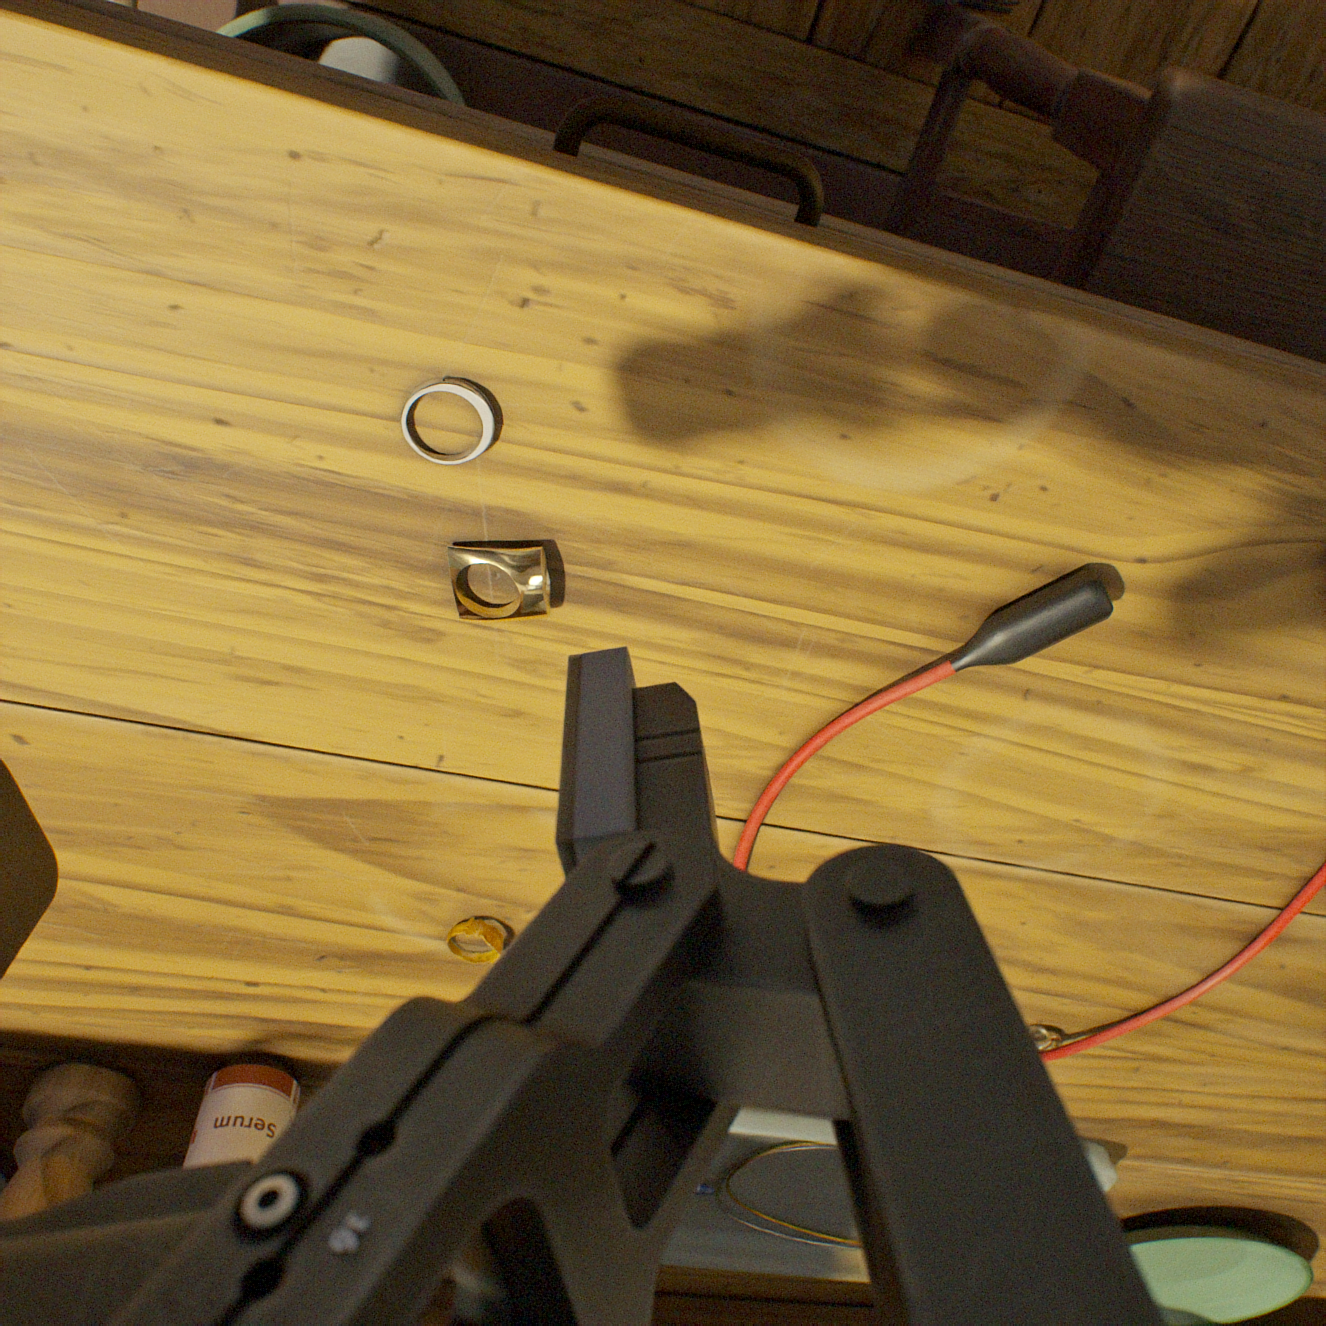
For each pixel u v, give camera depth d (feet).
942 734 1.085
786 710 1.053
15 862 0.437
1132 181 1.669
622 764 0.346
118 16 1.071
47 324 0.788
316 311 0.796
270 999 1.259
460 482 0.885
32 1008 1.240
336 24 2.210
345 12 2.181
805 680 1.032
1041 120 2.999
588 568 0.942
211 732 1.022
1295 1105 1.556
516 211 0.764
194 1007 1.258
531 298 0.801
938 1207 0.201
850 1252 1.731
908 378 0.858
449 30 2.776
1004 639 0.969
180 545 0.902
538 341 0.820
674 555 0.940
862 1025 0.239
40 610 0.930
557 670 1.005
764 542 0.939
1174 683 1.066
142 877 1.128
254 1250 0.197
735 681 1.027
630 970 0.264
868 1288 1.811
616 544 0.930
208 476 0.867
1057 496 0.931
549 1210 0.234
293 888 1.153
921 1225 0.198
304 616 0.952
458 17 2.759
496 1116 0.214
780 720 1.060
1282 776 1.154
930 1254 0.194
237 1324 0.186
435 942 1.220
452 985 1.267
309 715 1.017
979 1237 0.195
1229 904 1.275
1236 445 0.913
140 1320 0.189
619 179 0.781
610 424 0.864
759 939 0.289
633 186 0.776
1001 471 0.913
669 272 0.796
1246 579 0.997
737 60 2.859
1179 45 2.908
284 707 1.009
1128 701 1.076
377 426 0.852
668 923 0.276
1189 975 1.353
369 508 0.894
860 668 1.028
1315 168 1.674
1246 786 1.159
